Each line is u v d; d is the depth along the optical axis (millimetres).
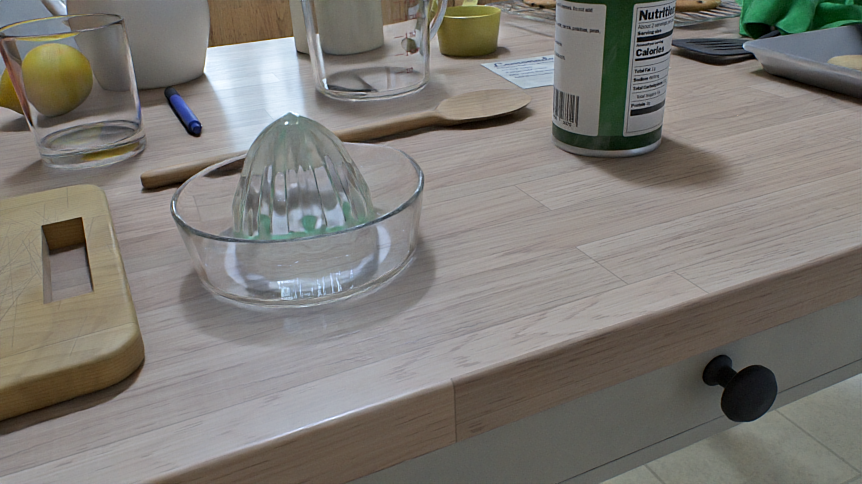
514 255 349
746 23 727
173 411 256
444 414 268
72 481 228
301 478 251
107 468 232
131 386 270
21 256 340
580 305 306
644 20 420
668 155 459
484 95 565
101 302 298
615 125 449
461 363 273
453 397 266
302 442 245
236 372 275
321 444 249
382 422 256
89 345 270
